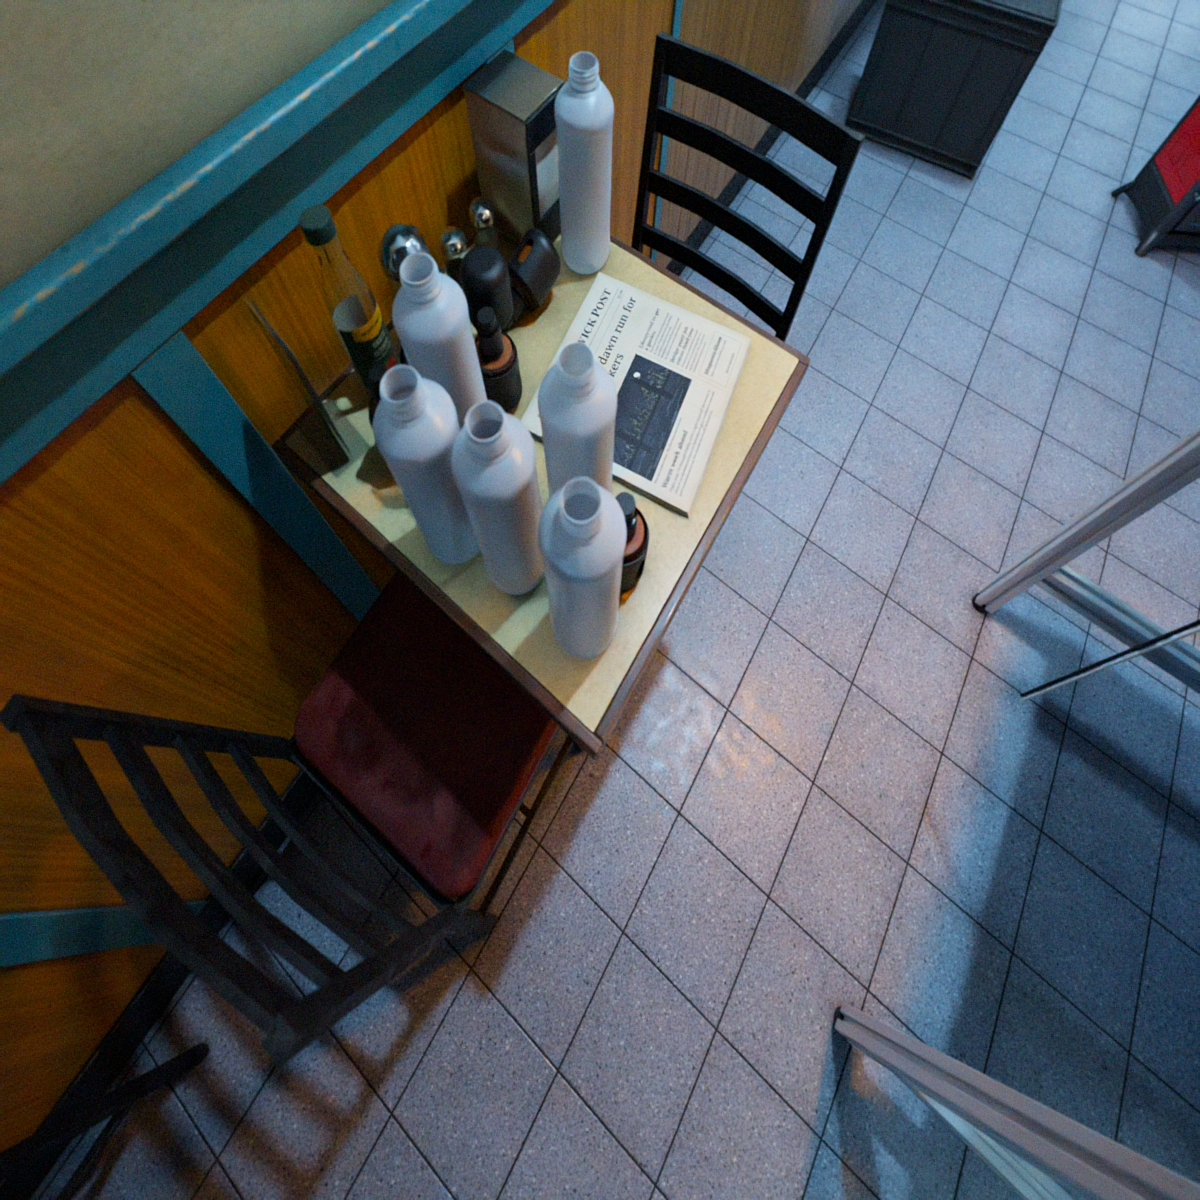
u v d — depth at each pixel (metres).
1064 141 2.203
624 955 1.151
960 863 1.219
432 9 0.648
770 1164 1.027
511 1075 1.075
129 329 0.540
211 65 0.519
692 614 1.438
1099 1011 1.118
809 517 1.549
